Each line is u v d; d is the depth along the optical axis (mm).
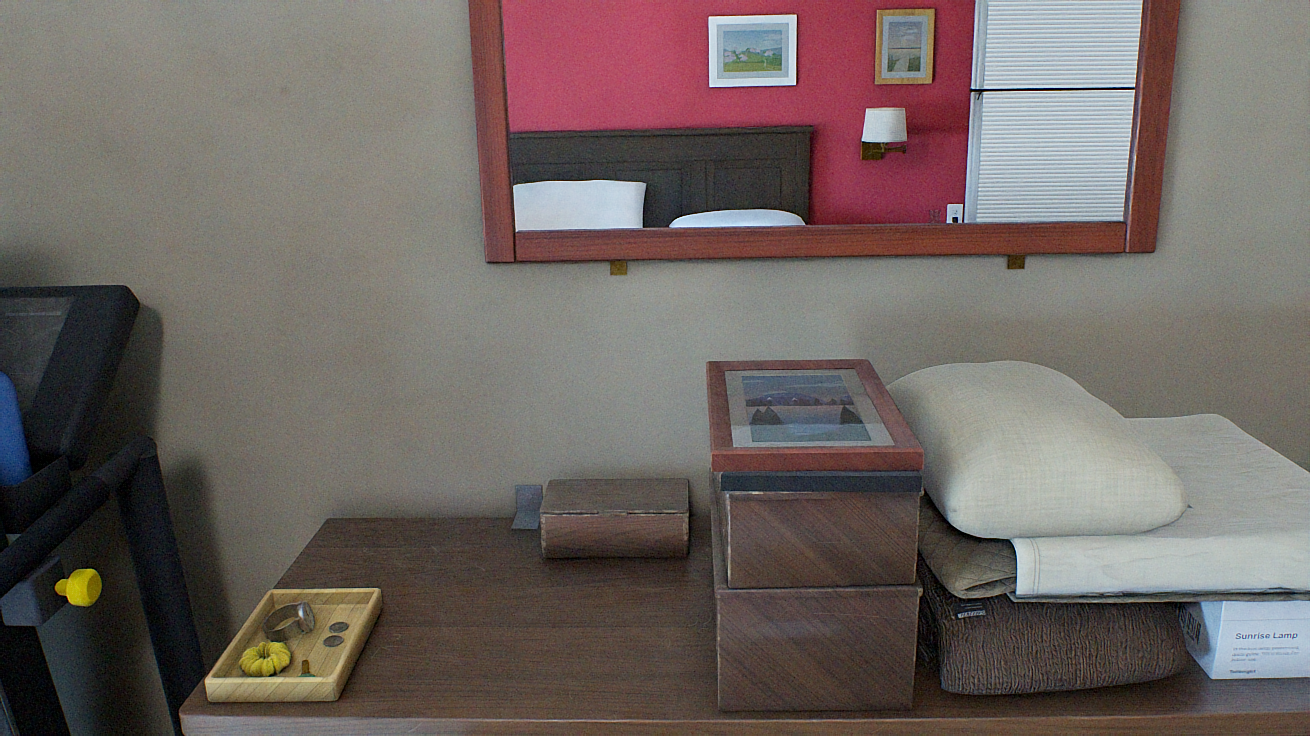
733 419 1124
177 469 1614
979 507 1026
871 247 1451
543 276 1505
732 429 1093
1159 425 1368
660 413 1558
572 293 1511
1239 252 1457
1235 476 1206
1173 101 1402
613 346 1531
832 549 1041
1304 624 1103
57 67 1444
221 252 1512
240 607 1681
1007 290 1485
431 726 1102
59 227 1510
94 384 1292
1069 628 1114
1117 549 1037
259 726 1111
